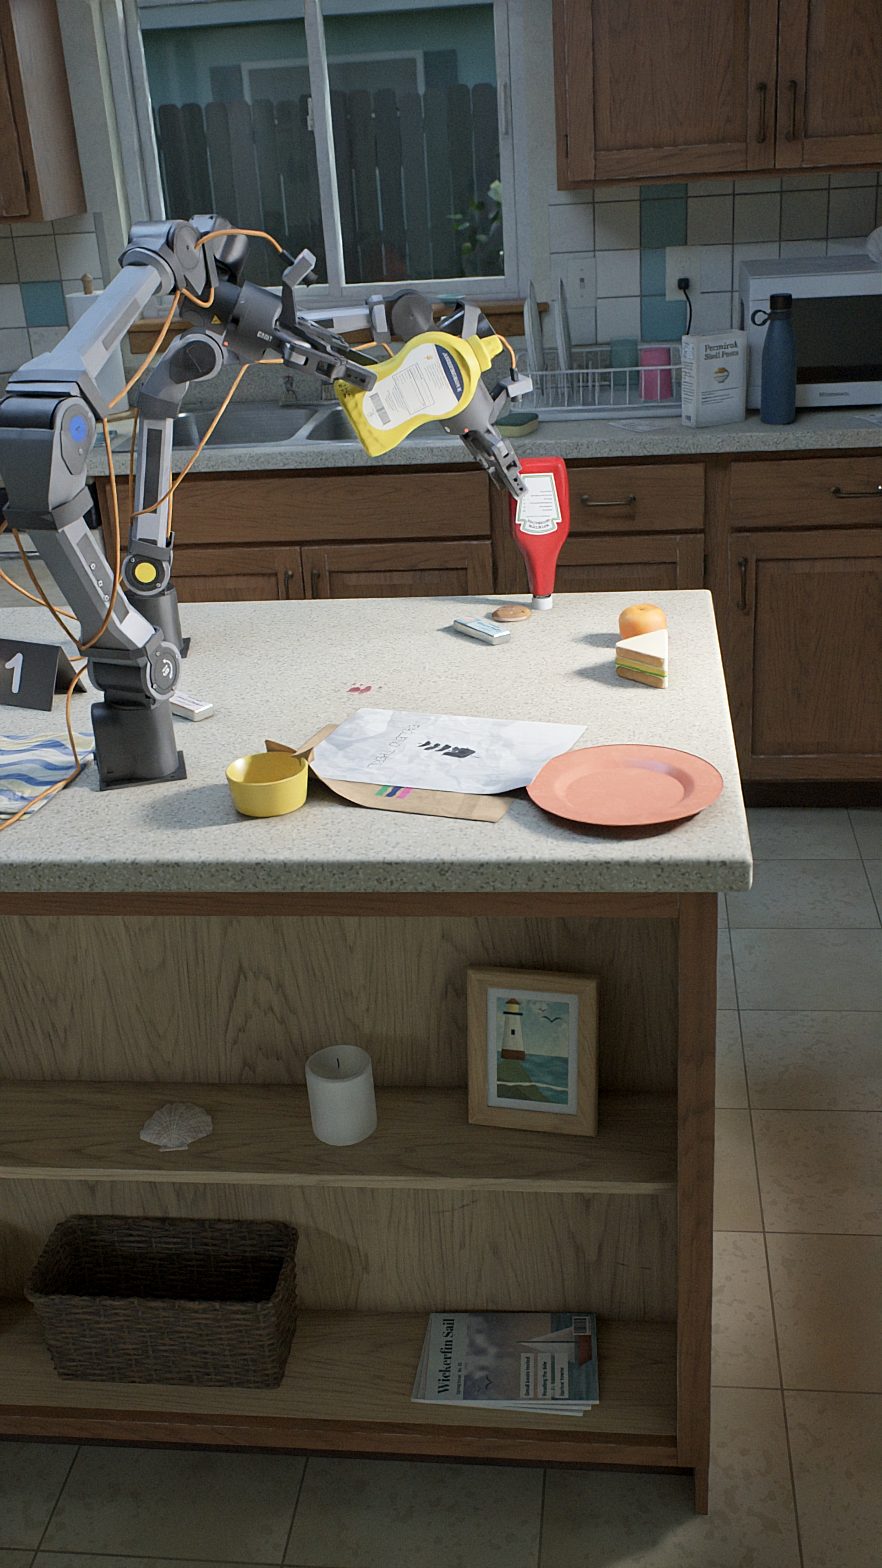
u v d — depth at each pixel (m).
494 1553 1.801
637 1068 1.791
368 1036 1.816
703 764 1.580
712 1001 1.510
